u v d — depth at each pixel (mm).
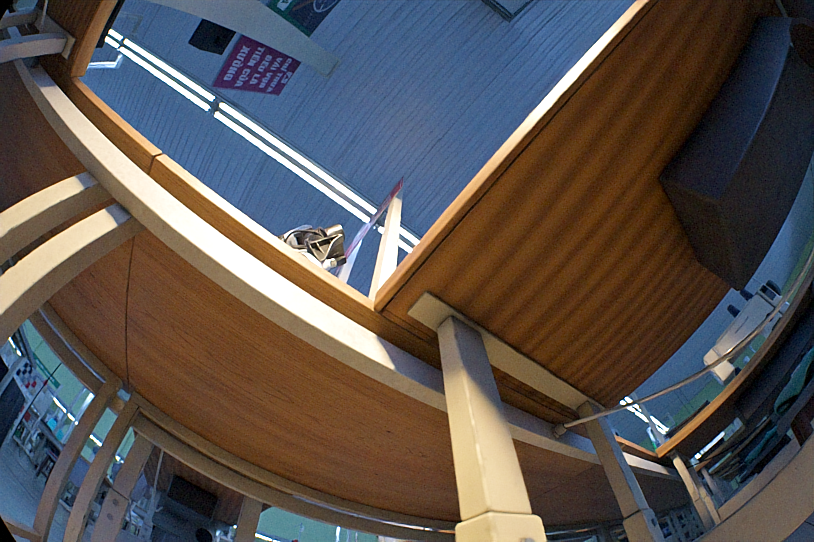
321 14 2349
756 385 639
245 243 343
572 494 819
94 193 207
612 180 313
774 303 719
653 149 295
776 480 118
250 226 340
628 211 332
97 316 384
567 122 283
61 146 222
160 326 397
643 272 375
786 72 123
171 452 478
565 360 441
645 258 365
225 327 400
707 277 391
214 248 274
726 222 225
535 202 324
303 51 2377
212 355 427
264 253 351
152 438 462
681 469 696
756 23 156
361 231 1633
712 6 179
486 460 202
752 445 1373
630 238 349
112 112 242
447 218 337
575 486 776
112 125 240
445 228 333
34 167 212
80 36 132
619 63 248
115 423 382
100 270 339
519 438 428
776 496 102
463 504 180
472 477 192
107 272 342
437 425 521
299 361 433
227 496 733
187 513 679
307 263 372
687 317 429
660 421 3283
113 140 251
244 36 1628
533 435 428
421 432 529
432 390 358
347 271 1399
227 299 378
